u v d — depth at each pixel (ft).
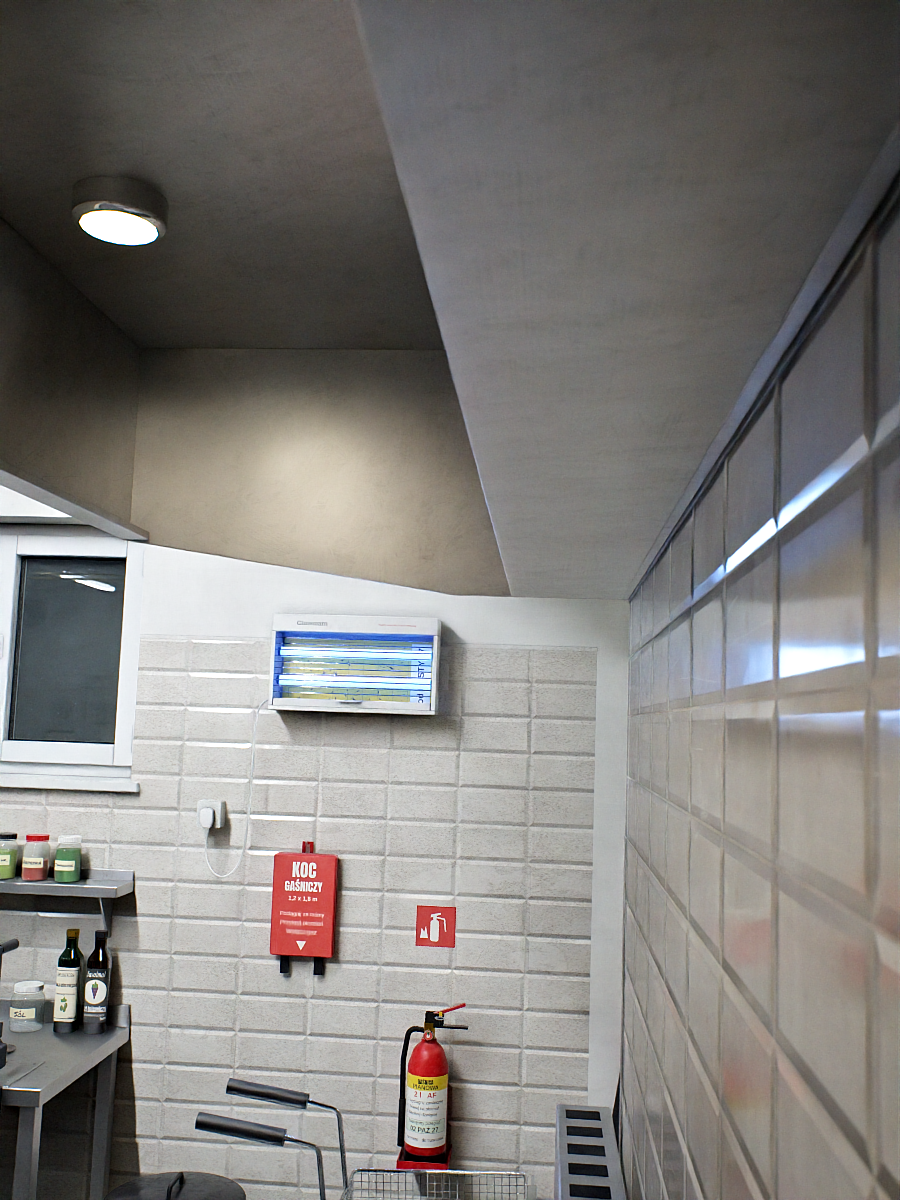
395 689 10.222
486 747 10.400
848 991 1.640
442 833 10.352
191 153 4.369
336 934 10.337
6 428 5.084
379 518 6.474
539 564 5.073
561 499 3.612
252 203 4.773
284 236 5.087
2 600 11.330
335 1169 10.121
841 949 1.684
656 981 4.344
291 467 6.550
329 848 10.425
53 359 5.539
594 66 1.249
